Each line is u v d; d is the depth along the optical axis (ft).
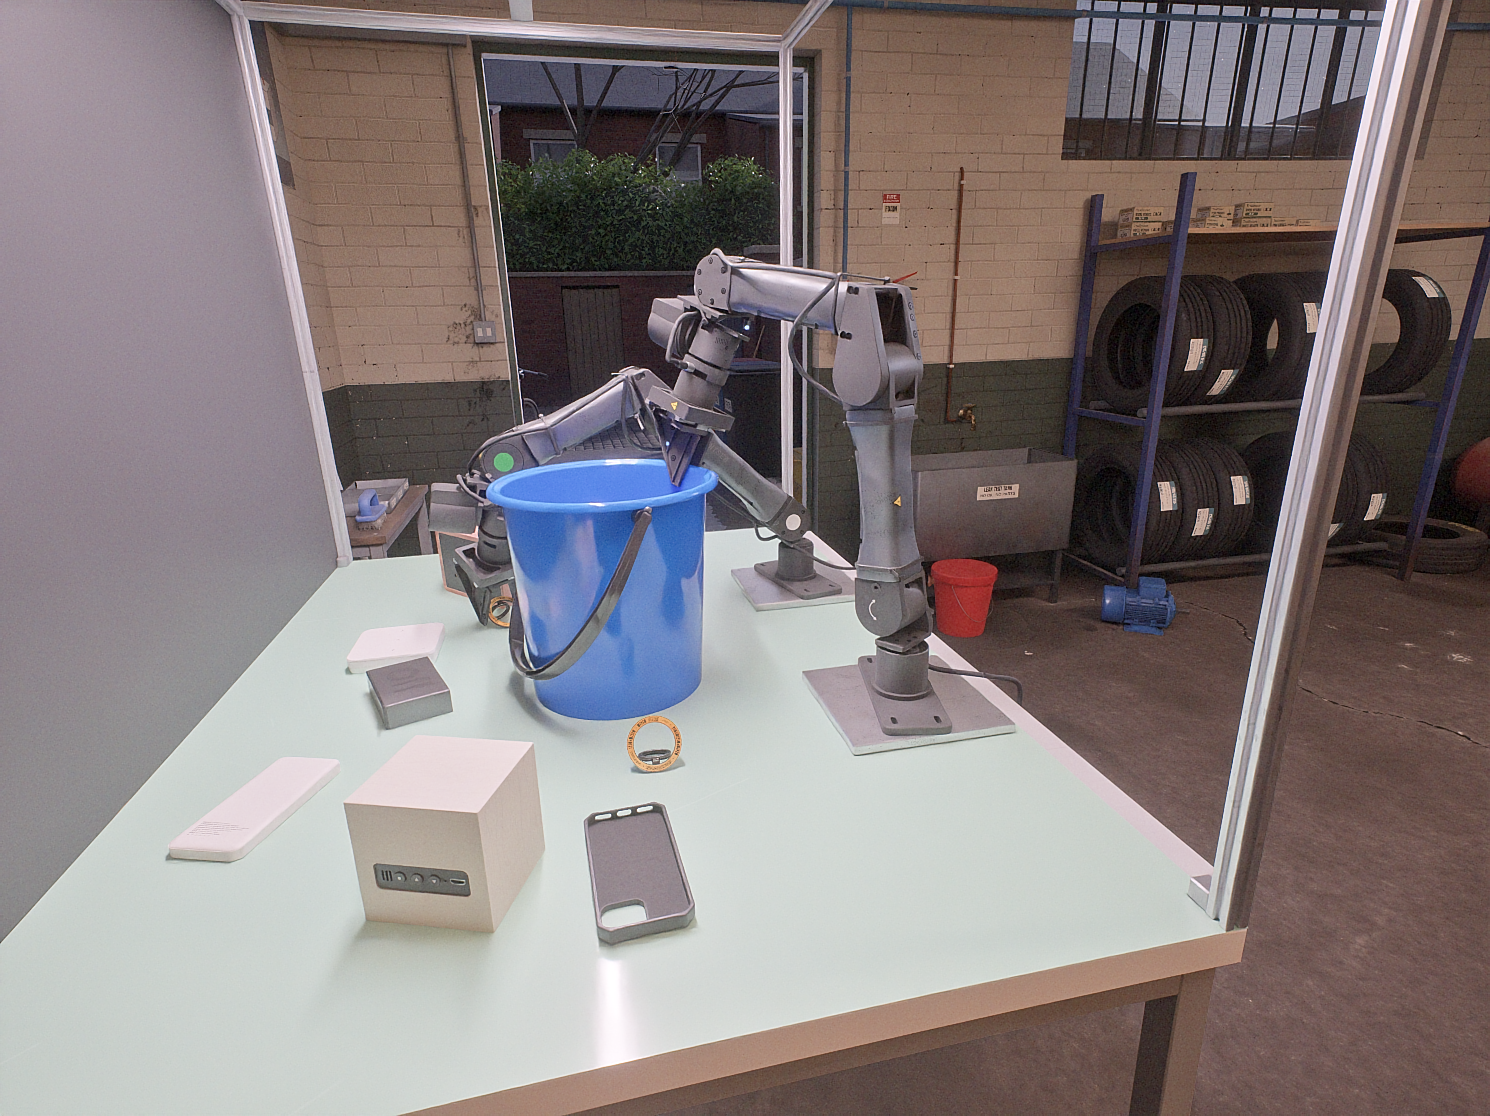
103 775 2.467
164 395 3.043
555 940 1.956
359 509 6.236
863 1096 4.703
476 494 3.541
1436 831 6.949
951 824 2.356
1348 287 1.505
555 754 2.782
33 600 2.228
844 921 1.993
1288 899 6.184
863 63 10.853
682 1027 1.712
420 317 10.583
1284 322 11.399
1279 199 12.781
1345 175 12.906
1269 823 7.072
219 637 3.303
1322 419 1.575
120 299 2.811
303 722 3.054
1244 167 12.493
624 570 2.664
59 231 2.511
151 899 2.144
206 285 3.502
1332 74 12.720
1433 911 6.059
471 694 3.243
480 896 1.955
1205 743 8.355
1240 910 1.943
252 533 3.728
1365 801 7.365
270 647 3.769
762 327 26.463
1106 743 8.385
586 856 2.254
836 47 10.722
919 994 1.780
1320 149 13.050
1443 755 8.082
